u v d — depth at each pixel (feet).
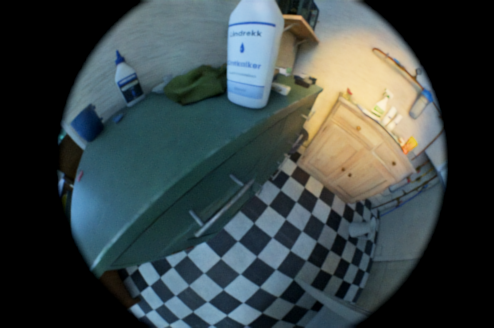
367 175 1.895
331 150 2.428
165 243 0.430
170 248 0.524
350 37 0.865
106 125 0.379
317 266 1.822
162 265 1.418
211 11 0.438
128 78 0.368
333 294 1.110
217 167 0.477
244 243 2.224
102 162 0.214
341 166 2.410
